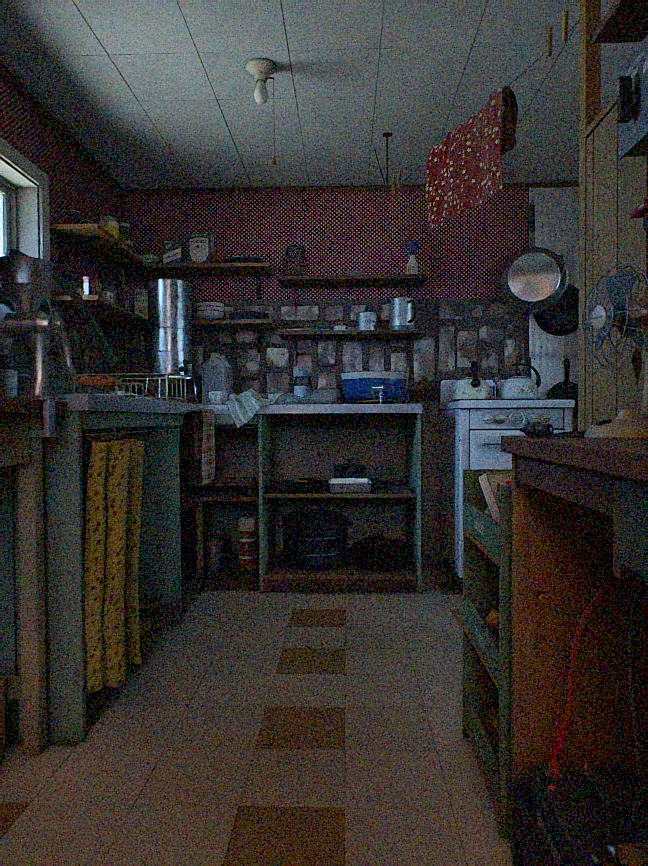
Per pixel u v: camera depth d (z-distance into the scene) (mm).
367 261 3477
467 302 3462
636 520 670
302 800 1347
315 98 2512
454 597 2865
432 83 2404
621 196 1345
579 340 1589
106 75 2333
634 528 675
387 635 2369
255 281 3497
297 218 3482
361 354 3480
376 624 2496
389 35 2100
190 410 2525
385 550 2995
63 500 1581
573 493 864
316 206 3477
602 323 923
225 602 2807
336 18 2009
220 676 2000
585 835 921
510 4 1945
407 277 3244
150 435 2391
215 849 1195
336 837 1227
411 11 1976
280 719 1712
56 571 1586
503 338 3461
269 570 3049
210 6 1946
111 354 1755
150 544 2528
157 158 3081
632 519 679
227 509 3533
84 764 1492
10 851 1191
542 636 1155
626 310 931
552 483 951
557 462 857
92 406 1595
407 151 3017
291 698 1840
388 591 2947
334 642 2298
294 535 3059
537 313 3396
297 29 2065
